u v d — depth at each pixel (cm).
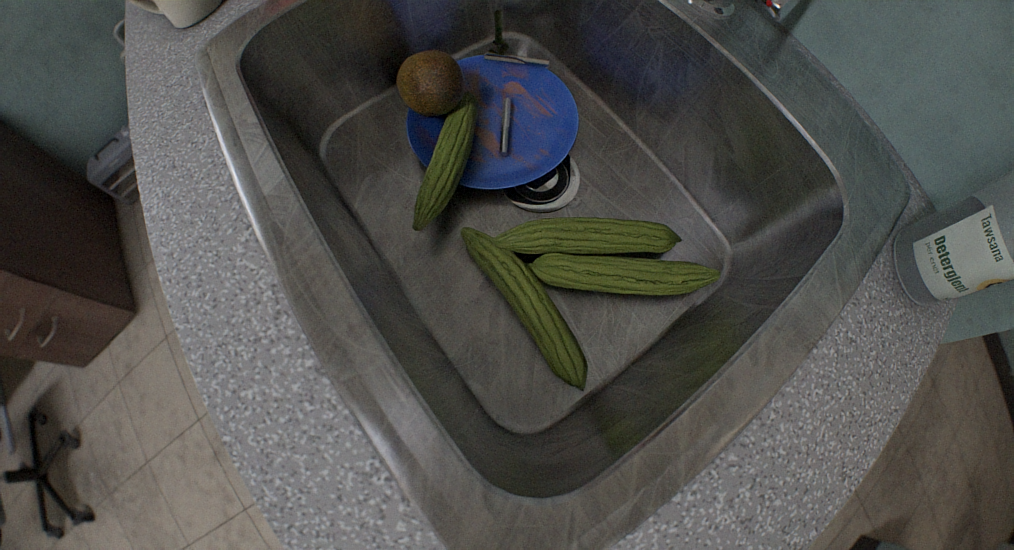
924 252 19.8
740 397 20.8
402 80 37.4
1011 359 93.0
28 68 60.1
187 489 97.7
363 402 20.7
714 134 34.7
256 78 31.1
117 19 76.4
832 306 22.0
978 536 82.7
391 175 43.6
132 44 30.5
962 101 17.4
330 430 20.6
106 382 105.6
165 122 26.6
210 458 101.0
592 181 43.4
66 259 82.5
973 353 107.3
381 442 20.2
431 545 19.1
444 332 39.1
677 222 42.2
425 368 26.9
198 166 25.2
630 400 28.6
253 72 30.5
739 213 37.8
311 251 23.1
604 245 38.5
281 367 21.5
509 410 37.2
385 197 42.9
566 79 47.2
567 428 33.2
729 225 40.1
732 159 34.6
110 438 100.1
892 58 21.7
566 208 42.5
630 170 43.8
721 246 41.5
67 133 89.2
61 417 100.4
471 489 19.7
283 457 20.1
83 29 68.7
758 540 18.7
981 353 107.0
